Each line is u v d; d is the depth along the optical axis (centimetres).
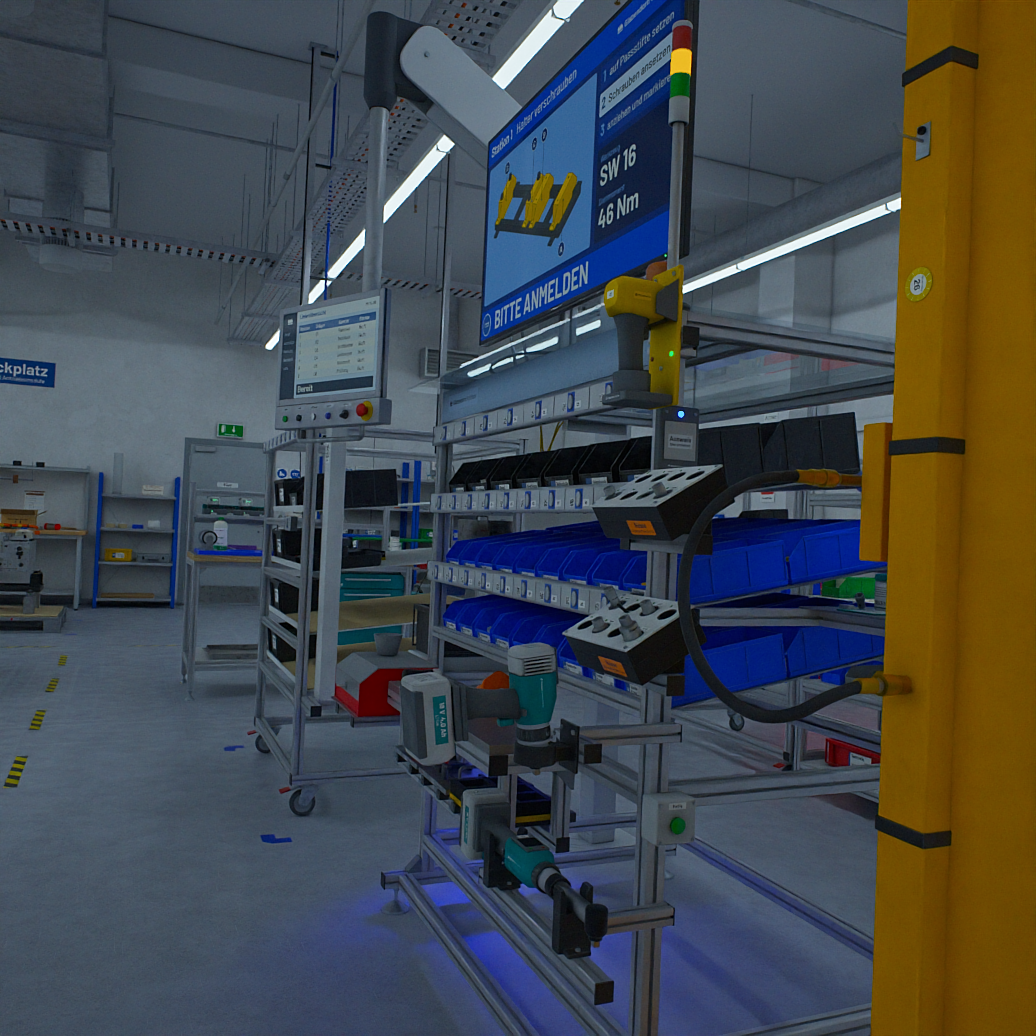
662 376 152.3
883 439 117.7
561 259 231.0
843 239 848.8
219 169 886.0
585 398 182.6
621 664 134.4
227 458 1180.7
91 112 611.3
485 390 242.2
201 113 764.3
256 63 657.4
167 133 807.5
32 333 1092.7
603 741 152.4
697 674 169.2
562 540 244.6
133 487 1136.7
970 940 103.0
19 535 885.2
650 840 155.4
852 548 184.6
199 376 1167.3
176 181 922.9
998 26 105.1
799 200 765.7
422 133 715.2
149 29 629.2
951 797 105.0
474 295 869.7
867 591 407.3
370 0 413.9
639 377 147.5
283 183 643.6
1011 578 102.3
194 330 1164.9
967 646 104.5
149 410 1144.0
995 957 101.7
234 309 1184.2
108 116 672.7
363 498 365.5
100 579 1122.0
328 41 640.8
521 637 225.4
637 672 131.3
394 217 1002.8
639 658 131.5
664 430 158.0
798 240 629.7
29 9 369.0
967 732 104.1
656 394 147.7
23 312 1088.9
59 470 1074.8
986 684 103.1
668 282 152.0
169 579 1153.3
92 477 1118.5
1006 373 103.3
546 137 243.2
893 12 576.4
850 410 830.2
